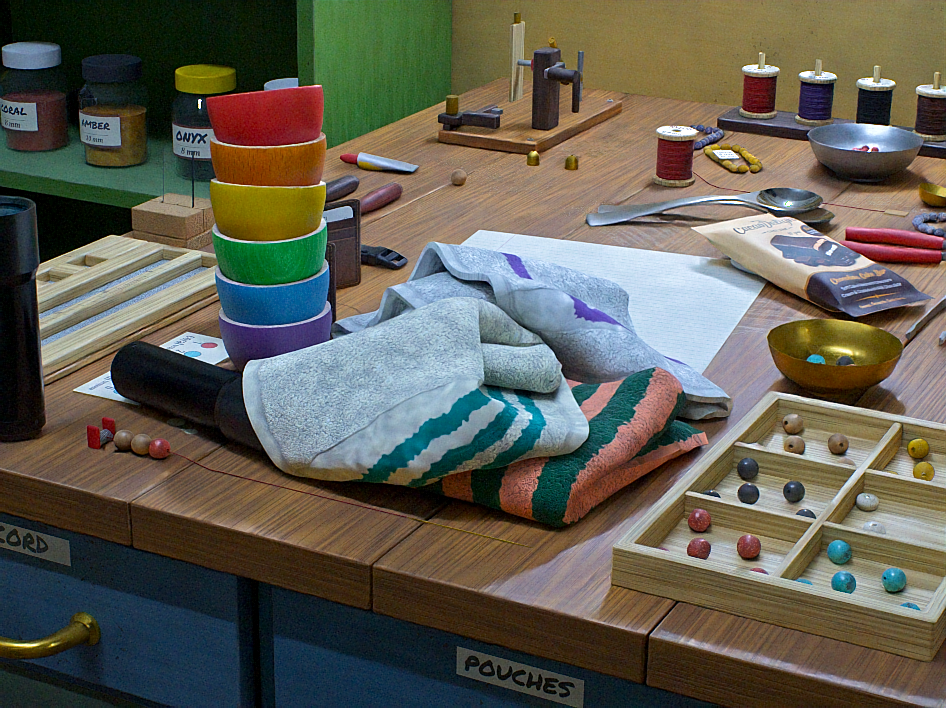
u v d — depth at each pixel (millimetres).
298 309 1157
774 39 1867
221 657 1029
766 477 1045
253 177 1126
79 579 1061
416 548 970
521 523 999
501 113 1736
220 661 1031
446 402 983
